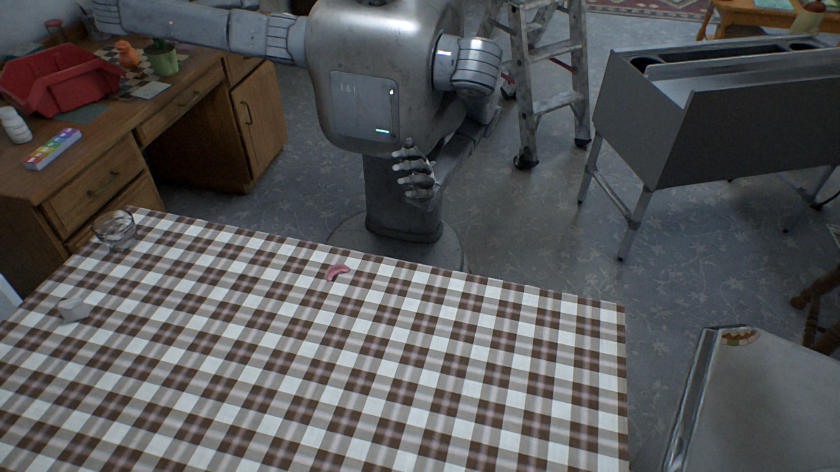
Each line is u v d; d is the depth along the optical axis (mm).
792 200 2571
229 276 1181
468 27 4129
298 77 3451
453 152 1547
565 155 2828
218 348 1039
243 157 2365
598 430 926
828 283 1892
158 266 1200
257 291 1150
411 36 1161
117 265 1201
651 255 2271
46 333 1059
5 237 1497
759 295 2111
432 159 1649
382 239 1906
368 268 1207
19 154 1467
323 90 1303
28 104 1524
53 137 1487
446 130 1477
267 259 1223
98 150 1507
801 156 1957
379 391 975
